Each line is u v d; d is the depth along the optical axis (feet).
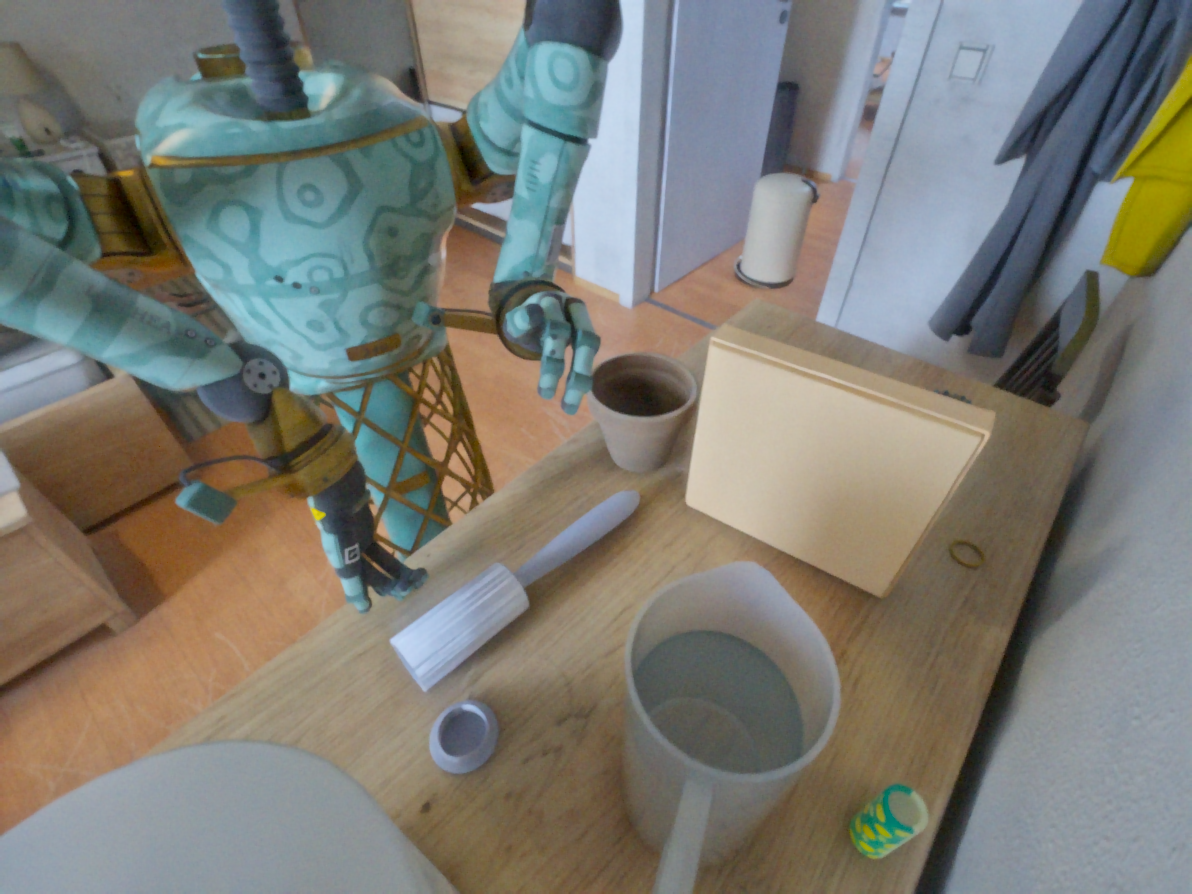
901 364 2.492
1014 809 1.115
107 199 1.520
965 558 1.752
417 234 1.860
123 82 9.116
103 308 1.053
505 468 6.023
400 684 1.472
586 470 2.028
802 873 1.183
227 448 6.255
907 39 4.632
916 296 5.672
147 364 1.124
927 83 4.736
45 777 3.894
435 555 1.764
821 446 1.448
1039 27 4.134
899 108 4.911
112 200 1.532
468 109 1.816
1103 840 0.799
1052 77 3.911
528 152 1.416
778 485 1.609
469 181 1.947
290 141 1.551
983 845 1.154
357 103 1.670
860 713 1.417
